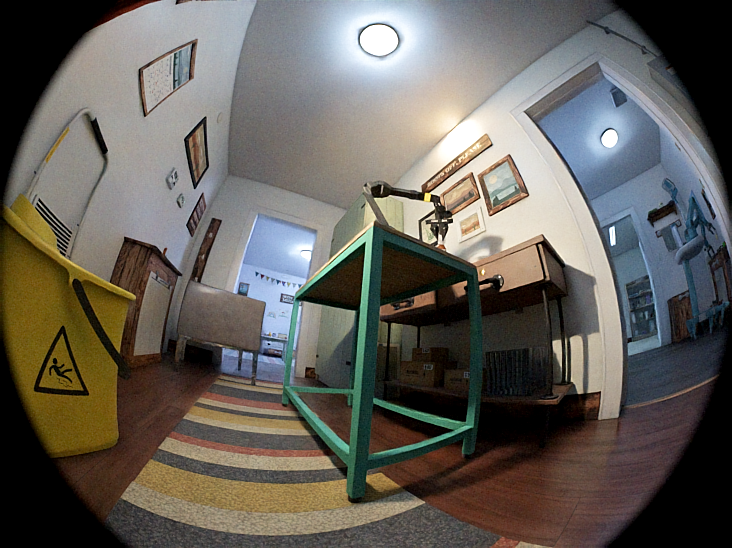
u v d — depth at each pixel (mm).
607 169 1487
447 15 727
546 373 692
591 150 1397
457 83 1351
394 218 2302
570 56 497
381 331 1805
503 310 1054
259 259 5662
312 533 171
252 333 1537
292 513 223
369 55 1209
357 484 318
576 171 1803
